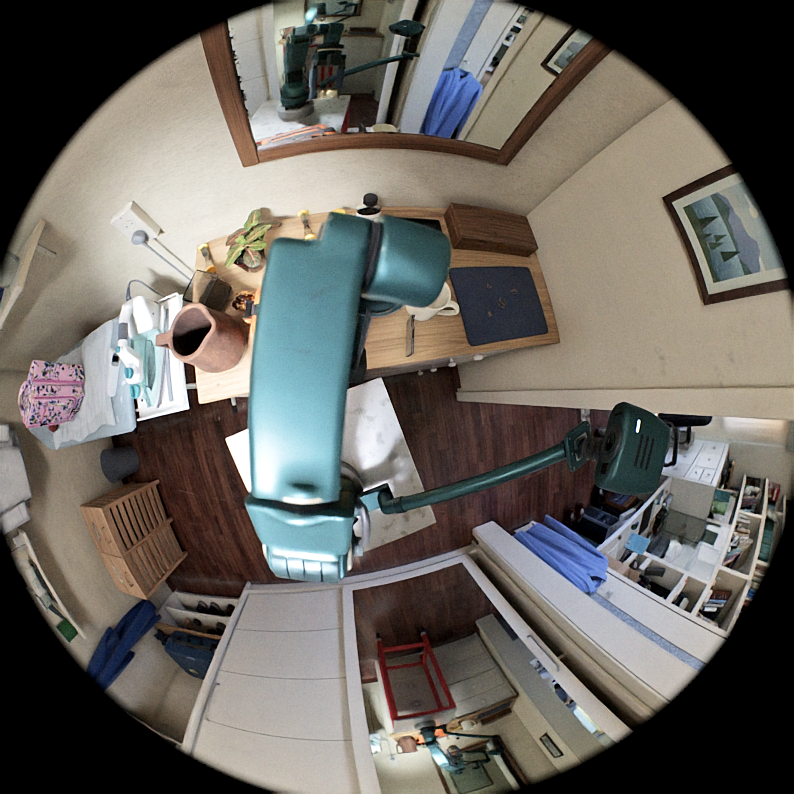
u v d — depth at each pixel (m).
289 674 0.616
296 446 0.109
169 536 1.132
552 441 1.709
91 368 0.422
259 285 0.519
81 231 0.155
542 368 0.787
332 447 0.114
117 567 0.596
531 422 1.666
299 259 0.095
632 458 0.161
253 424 0.102
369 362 0.568
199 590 1.232
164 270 0.505
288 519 0.111
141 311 0.399
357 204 0.542
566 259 0.550
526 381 0.890
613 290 0.432
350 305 0.106
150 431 1.203
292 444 0.108
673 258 0.234
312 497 0.112
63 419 0.326
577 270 0.526
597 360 0.543
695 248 0.166
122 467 0.966
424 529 1.535
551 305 0.661
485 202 0.573
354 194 0.498
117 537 0.650
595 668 0.325
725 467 0.861
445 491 0.388
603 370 0.528
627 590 0.643
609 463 0.179
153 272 0.481
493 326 0.616
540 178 0.431
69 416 0.360
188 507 1.255
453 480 1.564
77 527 0.498
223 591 1.276
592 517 1.649
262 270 0.519
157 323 0.459
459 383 1.493
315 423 0.110
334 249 0.098
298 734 0.268
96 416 0.428
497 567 1.240
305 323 0.101
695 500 0.977
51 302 0.215
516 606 0.986
